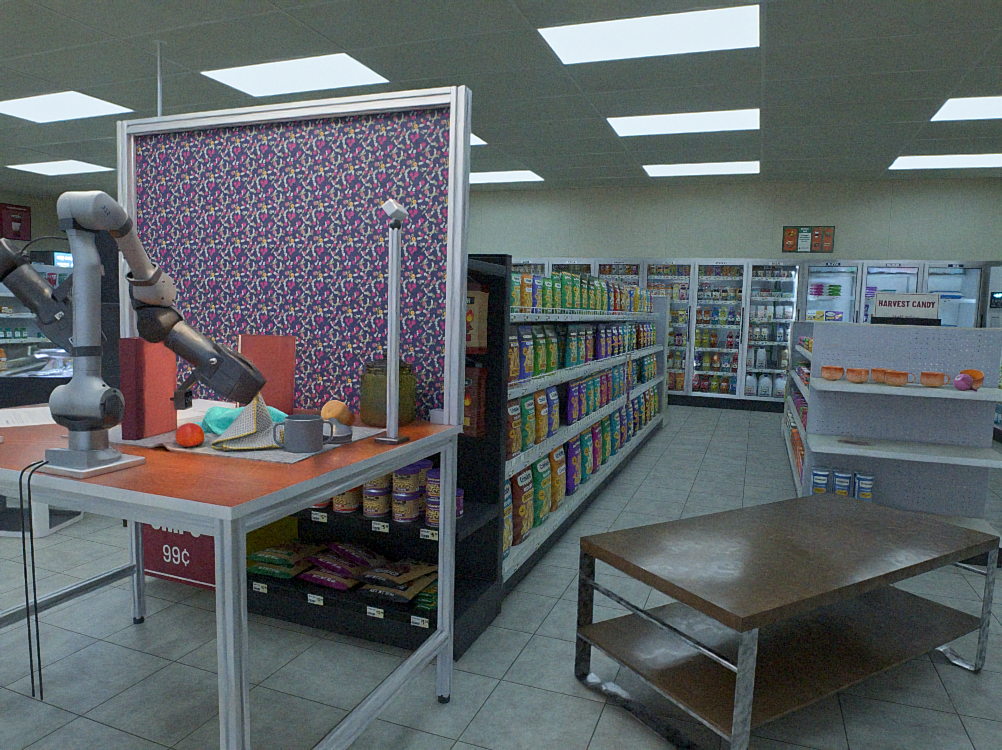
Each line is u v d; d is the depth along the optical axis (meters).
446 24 3.742
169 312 1.407
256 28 3.848
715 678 1.754
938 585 2.824
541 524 3.077
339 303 1.943
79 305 1.187
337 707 1.851
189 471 1.230
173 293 1.398
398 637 2.192
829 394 3.532
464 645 2.168
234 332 2.082
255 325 2.052
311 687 1.944
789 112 5.130
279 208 1.987
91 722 1.731
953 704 1.929
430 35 3.902
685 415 7.545
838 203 7.551
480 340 2.197
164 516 1.096
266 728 1.744
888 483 3.468
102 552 2.921
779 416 7.677
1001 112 4.863
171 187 2.122
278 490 1.128
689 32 3.733
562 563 2.985
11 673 1.939
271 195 1.993
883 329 3.418
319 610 2.294
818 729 1.804
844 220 7.545
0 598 2.426
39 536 3.067
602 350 4.187
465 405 2.188
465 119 1.732
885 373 3.205
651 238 8.307
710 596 1.595
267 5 3.543
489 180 8.271
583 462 3.808
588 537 1.997
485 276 2.334
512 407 2.693
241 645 1.081
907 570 1.820
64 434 1.523
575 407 3.551
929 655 2.220
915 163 6.571
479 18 3.652
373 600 2.222
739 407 8.112
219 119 1.988
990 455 3.111
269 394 1.825
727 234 7.995
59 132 6.333
